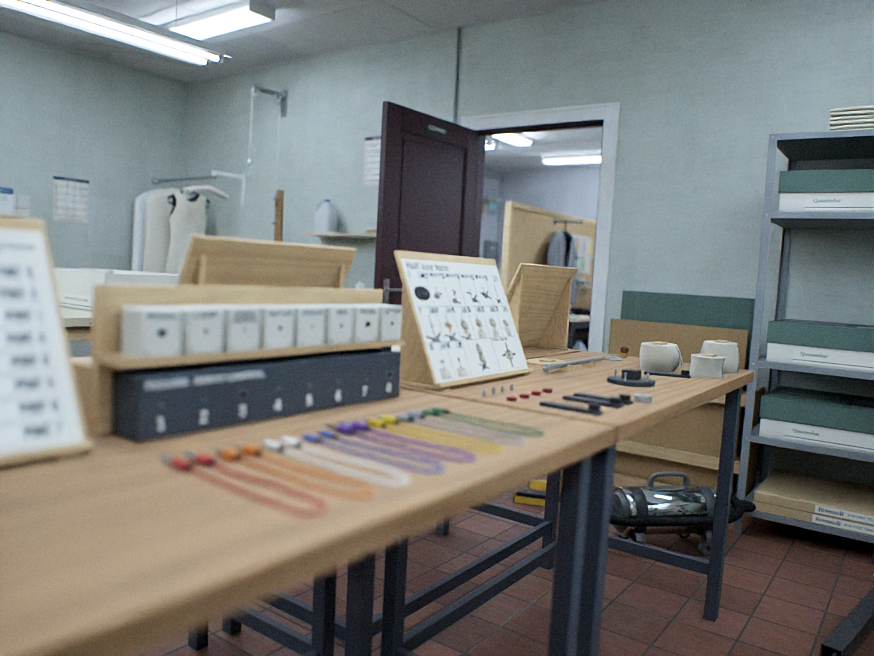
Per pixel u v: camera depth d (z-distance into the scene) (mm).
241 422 1122
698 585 2566
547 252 7068
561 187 10330
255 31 4868
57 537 631
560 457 1082
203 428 1063
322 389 1265
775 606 2414
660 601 2421
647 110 3876
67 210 5591
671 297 3795
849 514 2873
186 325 1027
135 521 683
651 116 3864
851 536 2861
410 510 773
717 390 1862
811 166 3399
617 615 2304
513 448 1065
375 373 1382
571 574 1251
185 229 5860
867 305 3280
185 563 595
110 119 5811
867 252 3271
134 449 940
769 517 3053
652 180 3876
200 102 6269
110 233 5914
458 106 4622
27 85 5243
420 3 4207
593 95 4061
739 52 3574
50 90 5387
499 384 1686
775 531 3180
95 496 746
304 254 1487
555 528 2654
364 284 5171
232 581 577
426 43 4756
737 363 2168
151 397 986
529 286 2362
